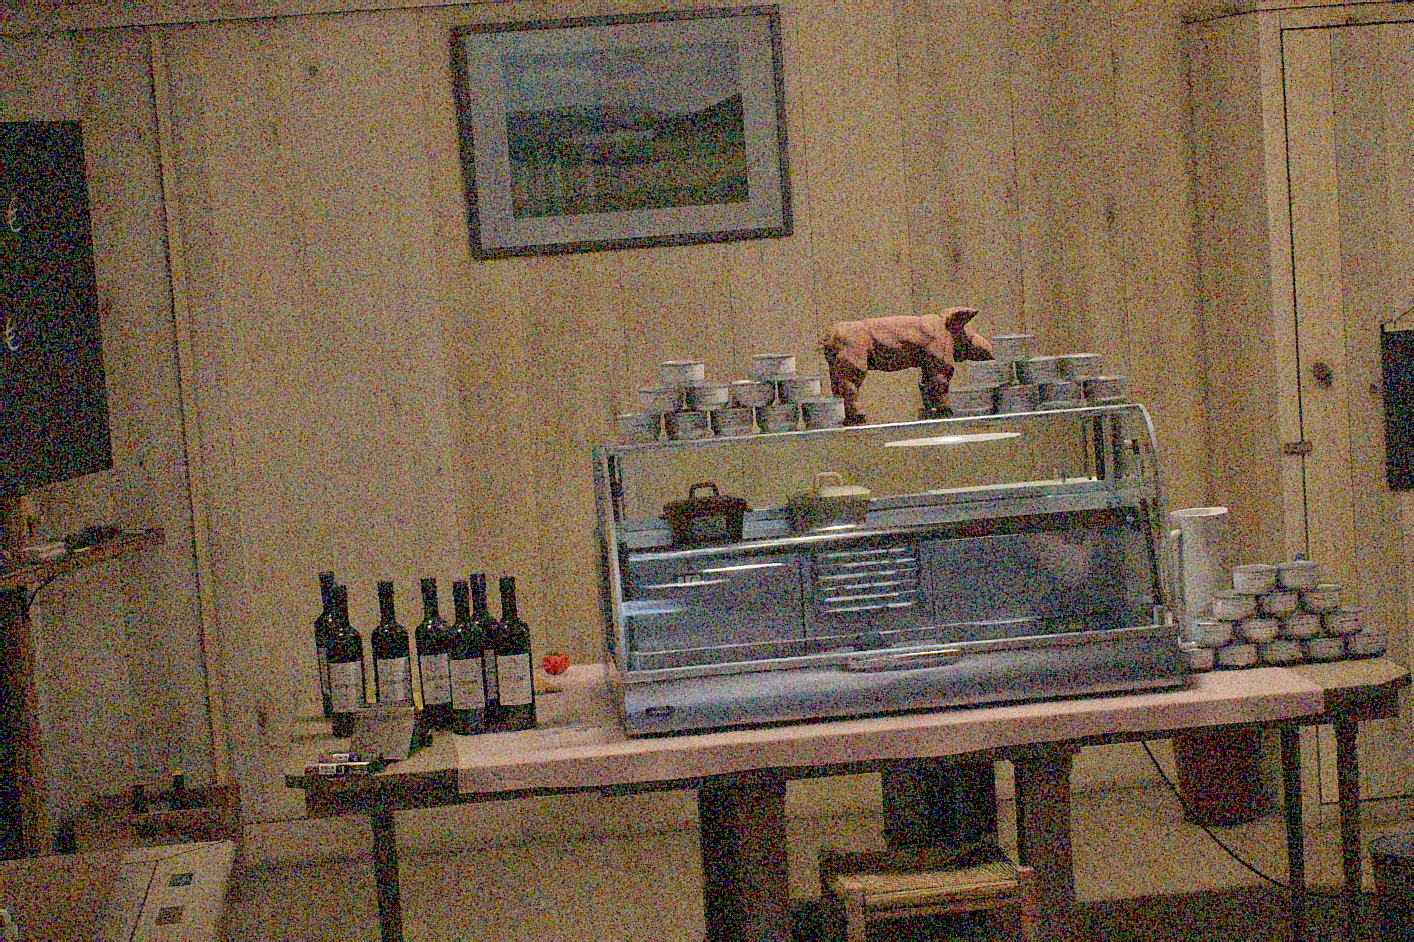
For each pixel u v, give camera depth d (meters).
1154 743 8.317
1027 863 5.857
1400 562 7.652
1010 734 5.705
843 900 5.537
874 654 5.782
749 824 5.774
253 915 7.589
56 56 7.847
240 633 8.041
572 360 8.063
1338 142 7.531
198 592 8.018
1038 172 8.147
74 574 7.980
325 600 6.182
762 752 5.661
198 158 7.910
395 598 8.075
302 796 8.100
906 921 6.358
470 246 8.006
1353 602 7.649
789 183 8.051
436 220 7.990
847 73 8.068
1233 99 7.757
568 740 5.791
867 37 8.064
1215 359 8.133
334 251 7.970
